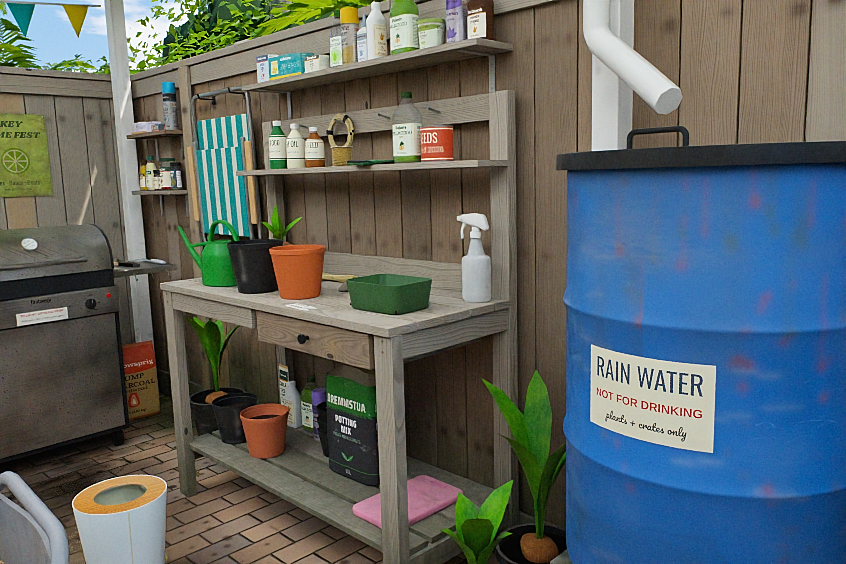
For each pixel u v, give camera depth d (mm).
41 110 3609
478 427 2358
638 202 1168
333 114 2609
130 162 3829
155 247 3962
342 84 2629
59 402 3048
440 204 2350
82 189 3784
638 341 1200
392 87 2443
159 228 3896
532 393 1995
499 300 2092
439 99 2294
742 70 1618
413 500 2149
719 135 1673
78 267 3088
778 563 1166
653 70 1479
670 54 1733
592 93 1756
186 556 2318
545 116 2012
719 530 1171
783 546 1162
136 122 3932
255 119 3076
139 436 3426
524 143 2077
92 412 3153
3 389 2886
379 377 1815
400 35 2201
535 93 2026
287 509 2626
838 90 1487
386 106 2476
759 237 1087
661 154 1109
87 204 3809
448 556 2010
